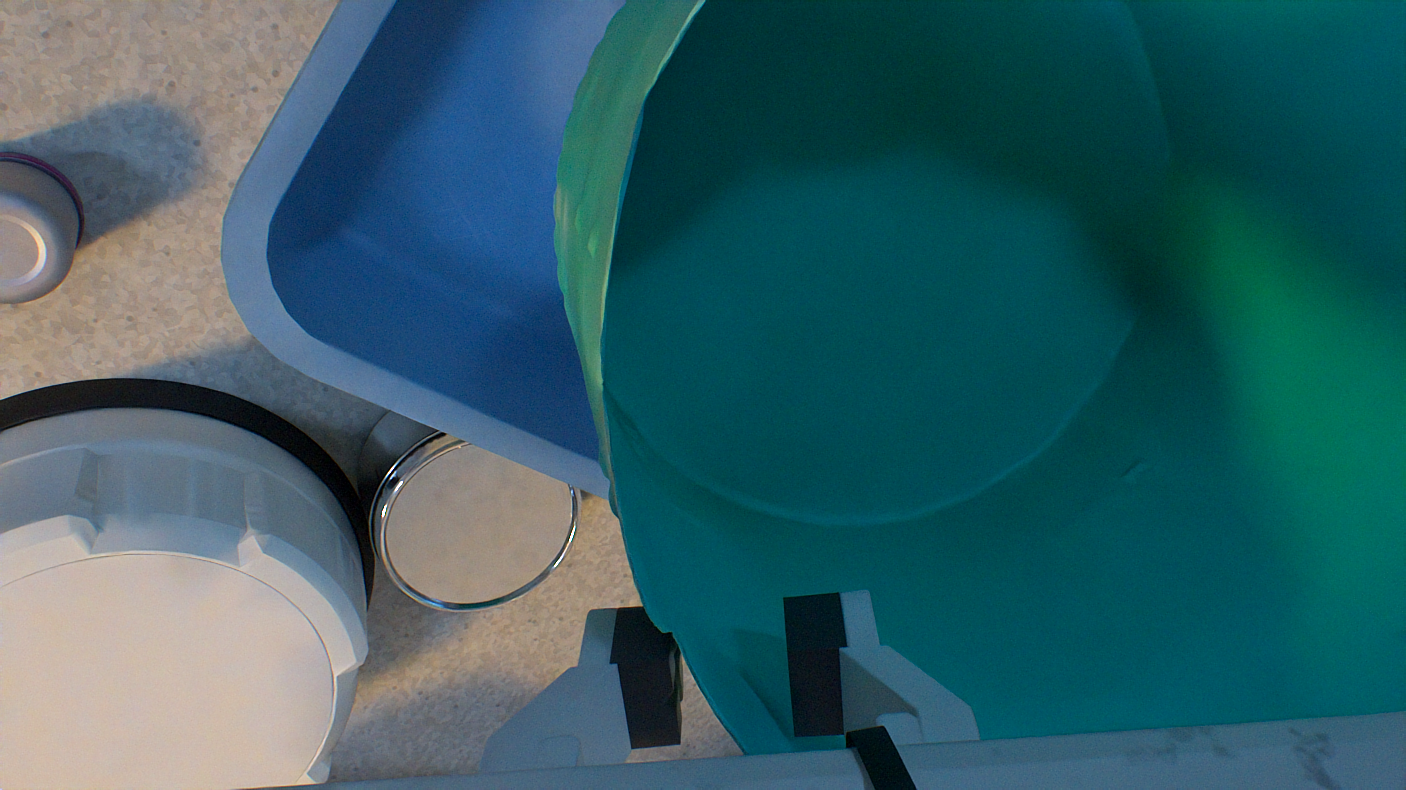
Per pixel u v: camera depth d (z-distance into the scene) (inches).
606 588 21.27
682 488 10.75
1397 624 8.55
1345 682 8.44
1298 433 10.11
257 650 15.31
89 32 14.08
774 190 10.71
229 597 14.81
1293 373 10.36
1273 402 10.45
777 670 8.35
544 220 17.46
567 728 6.60
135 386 15.98
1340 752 5.31
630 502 7.88
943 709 6.26
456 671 20.64
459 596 17.61
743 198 10.65
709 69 10.26
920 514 12.16
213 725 15.50
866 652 6.84
